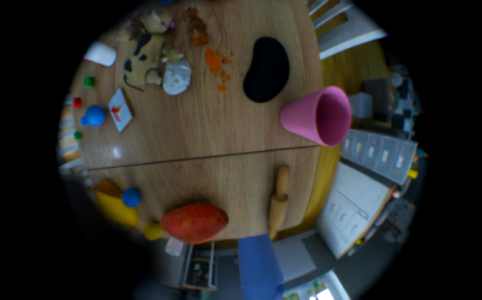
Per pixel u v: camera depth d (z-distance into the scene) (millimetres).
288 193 250
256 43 134
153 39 69
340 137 110
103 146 149
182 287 704
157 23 55
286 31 130
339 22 536
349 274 621
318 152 223
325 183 1292
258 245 955
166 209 226
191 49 129
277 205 210
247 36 132
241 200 238
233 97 167
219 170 207
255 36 133
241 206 244
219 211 188
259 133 193
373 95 729
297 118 126
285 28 127
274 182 232
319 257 1126
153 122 160
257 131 191
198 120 172
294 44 141
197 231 150
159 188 204
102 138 143
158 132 168
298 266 1032
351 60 751
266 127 191
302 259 1126
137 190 199
